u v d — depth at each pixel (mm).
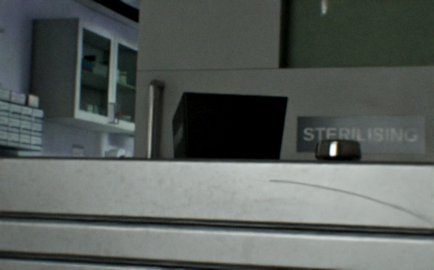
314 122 1757
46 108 5612
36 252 436
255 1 1820
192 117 591
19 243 440
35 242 437
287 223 395
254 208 401
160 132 1862
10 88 5466
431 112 1687
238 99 593
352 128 1732
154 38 1885
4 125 5072
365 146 1721
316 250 389
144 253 417
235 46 1825
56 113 5585
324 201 390
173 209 414
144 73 1886
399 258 377
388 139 1708
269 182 399
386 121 1712
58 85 5598
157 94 1872
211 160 411
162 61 1875
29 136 5379
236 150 593
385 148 1708
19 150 5469
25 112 5336
